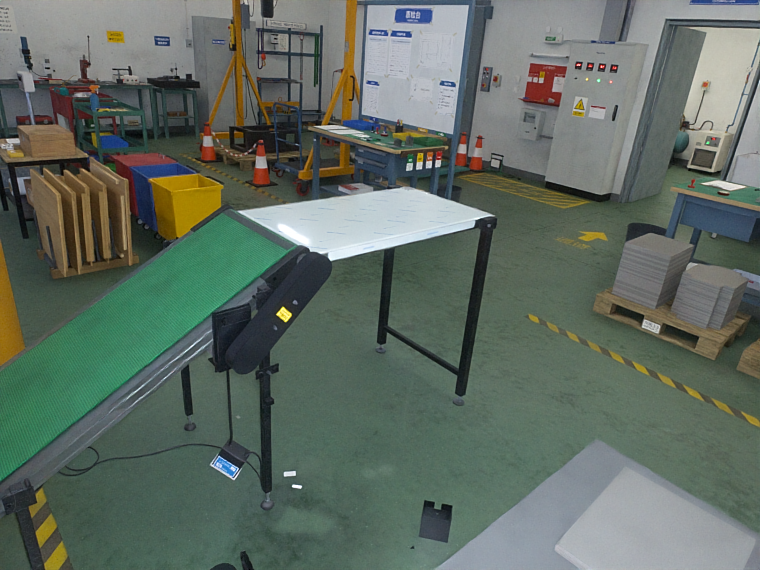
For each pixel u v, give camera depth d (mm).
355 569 1767
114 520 1871
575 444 2425
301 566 1763
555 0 6765
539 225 5548
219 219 1986
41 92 7560
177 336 1561
